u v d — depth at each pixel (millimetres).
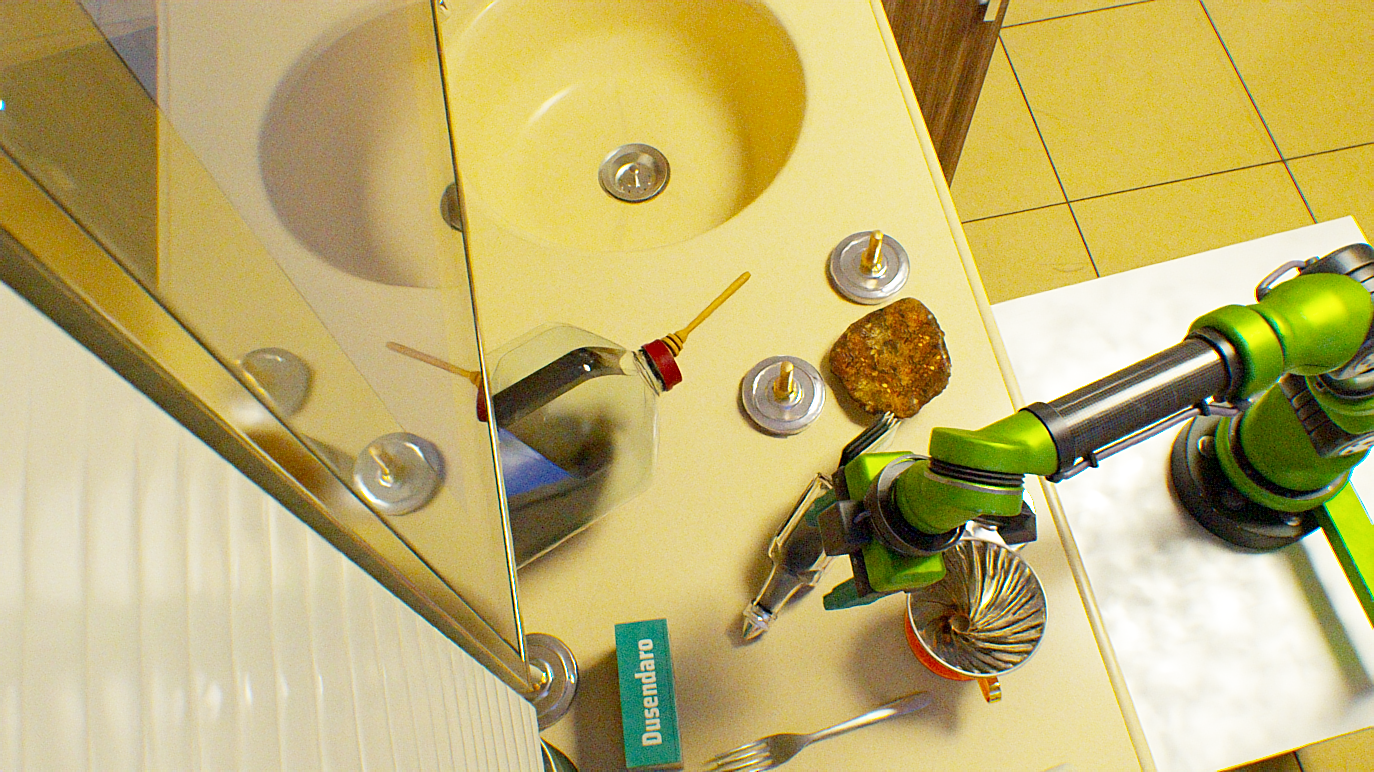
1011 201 2190
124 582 103
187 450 123
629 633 907
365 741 166
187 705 111
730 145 1388
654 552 1011
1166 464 1229
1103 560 1186
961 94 1766
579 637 981
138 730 101
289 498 162
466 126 1303
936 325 1032
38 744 85
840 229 1149
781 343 1096
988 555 925
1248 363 688
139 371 120
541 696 948
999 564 925
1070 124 2263
